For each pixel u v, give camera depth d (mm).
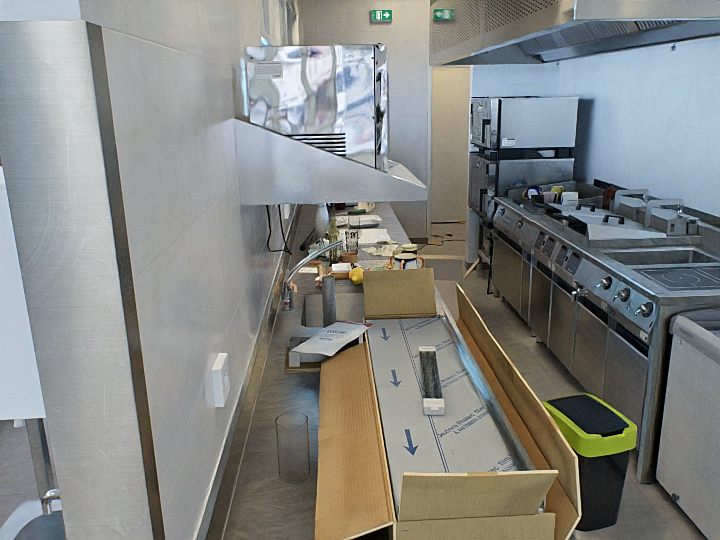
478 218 6113
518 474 966
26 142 668
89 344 734
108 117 702
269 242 2437
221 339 1359
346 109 1661
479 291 5573
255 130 1641
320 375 1772
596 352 3208
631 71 4410
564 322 3645
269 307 2198
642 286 2683
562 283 3725
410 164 7131
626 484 2796
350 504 1170
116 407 757
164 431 895
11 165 674
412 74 6866
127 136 775
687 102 3733
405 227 7327
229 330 1464
